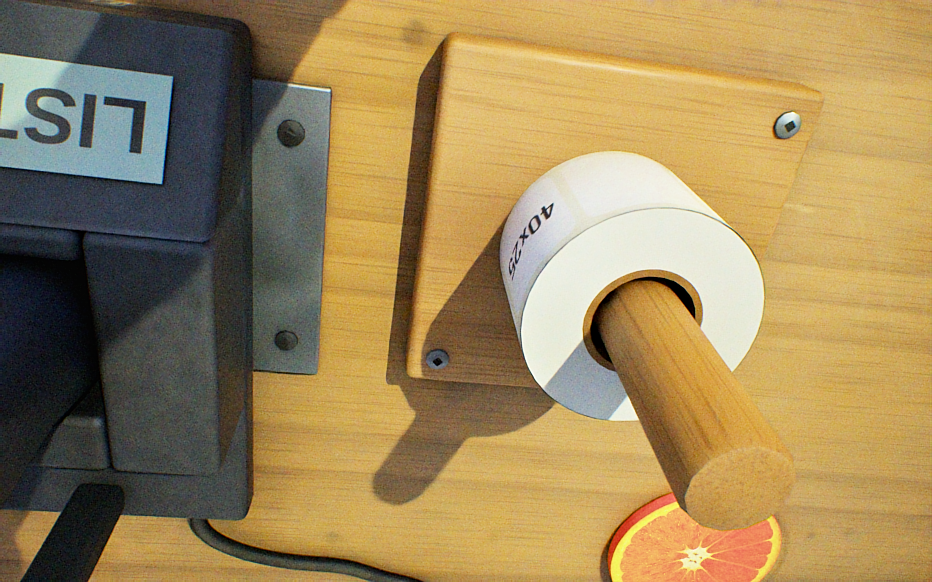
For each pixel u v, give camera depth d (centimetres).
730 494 12.0
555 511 28.7
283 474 26.6
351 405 25.2
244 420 23.4
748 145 19.8
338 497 27.4
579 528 29.4
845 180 22.3
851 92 20.9
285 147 20.1
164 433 18.8
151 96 16.2
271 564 28.1
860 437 28.0
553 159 19.5
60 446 18.8
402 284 22.9
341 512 27.8
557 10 19.1
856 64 20.4
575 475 27.8
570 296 16.6
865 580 32.6
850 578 32.4
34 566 20.7
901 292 24.6
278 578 29.5
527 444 26.8
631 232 15.9
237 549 27.5
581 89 18.6
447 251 20.7
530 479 27.7
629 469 27.9
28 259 16.7
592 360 17.6
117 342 17.3
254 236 21.4
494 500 28.2
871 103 21.1
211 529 26.9
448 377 23.0
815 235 23.2
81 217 16.0
